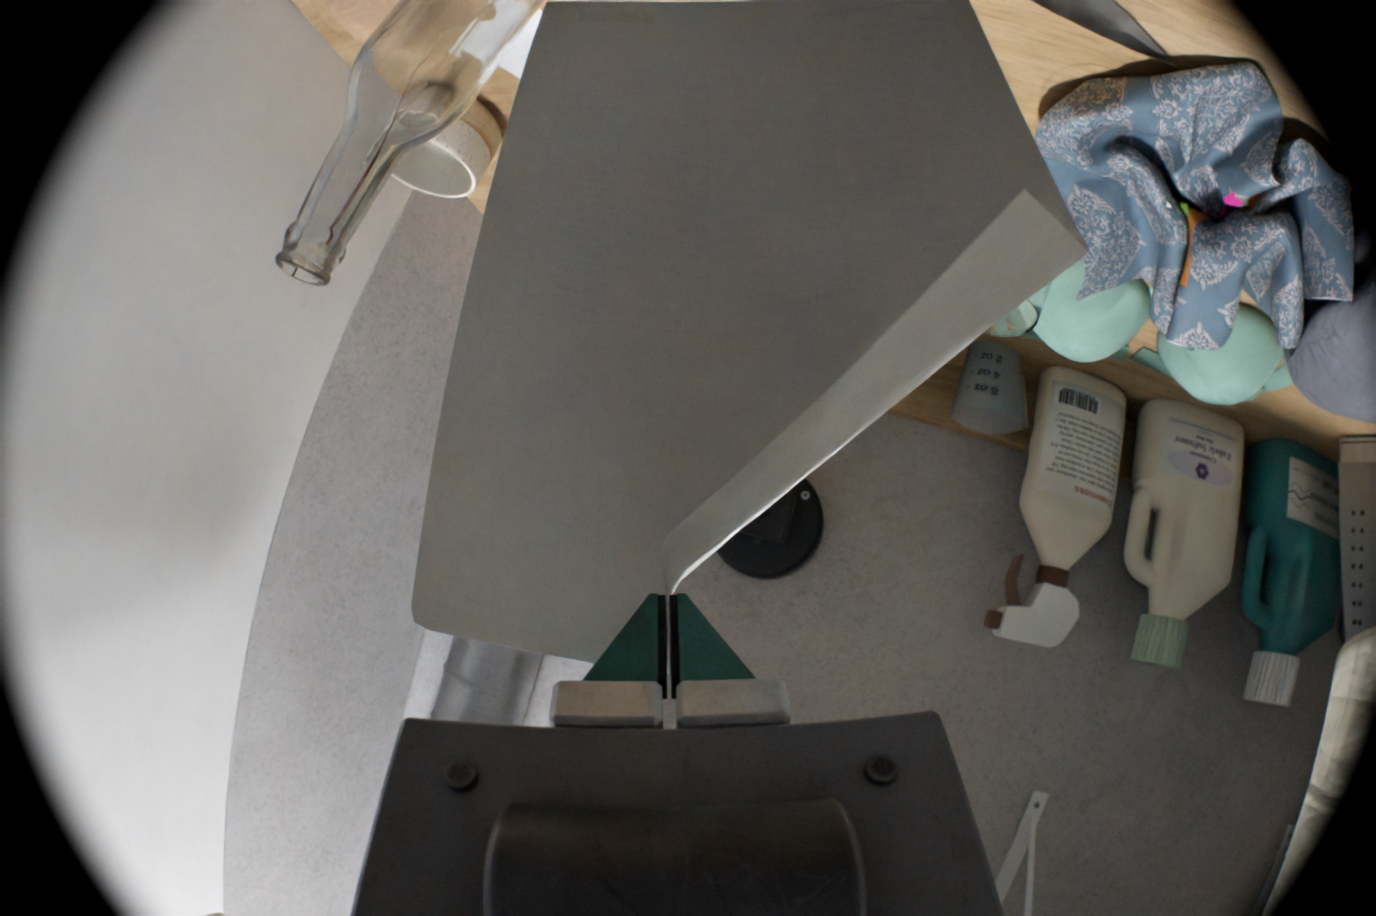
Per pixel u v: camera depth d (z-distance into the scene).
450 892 0.081
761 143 0.230
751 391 0.203
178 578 0.393
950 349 0.133
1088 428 0.543
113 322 0.290
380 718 0.694
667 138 0.229
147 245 0.299
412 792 0.096
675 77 0.238
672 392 0.202
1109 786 0.537
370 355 0.564
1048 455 0.550
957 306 0.109
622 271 0.210
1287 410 0.418
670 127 0.230
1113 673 0.566
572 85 0.230
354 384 0.554
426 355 0.645
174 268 0.329
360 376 0.559
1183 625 0.474
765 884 0.074
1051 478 0.543
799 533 0.651
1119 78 0.224
